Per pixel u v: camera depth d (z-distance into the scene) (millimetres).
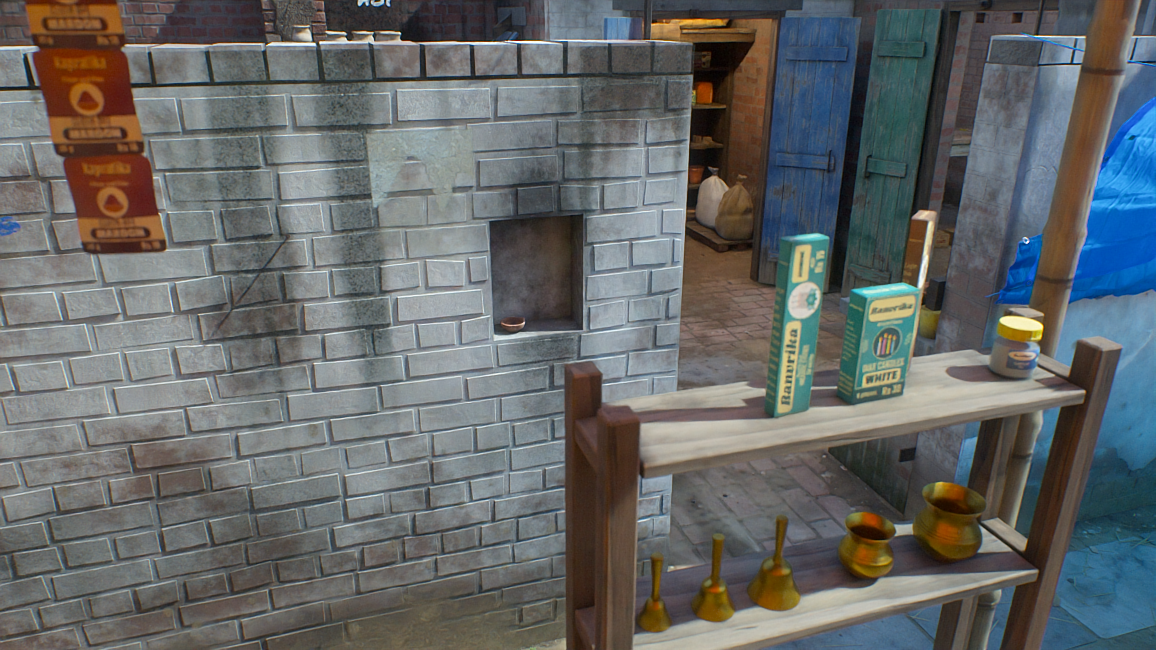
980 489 1302
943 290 3030
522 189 2160
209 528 2233
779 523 1097
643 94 2165
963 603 1378
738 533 3337
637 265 2349
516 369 2350
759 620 1098
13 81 1734
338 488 2309
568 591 1135
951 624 1404
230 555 2285
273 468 2232
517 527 2552
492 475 2455
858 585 1165
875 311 1000
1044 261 1211
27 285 1883
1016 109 2623
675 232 2346
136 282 1954
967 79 8721
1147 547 3242
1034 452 3167
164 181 1893
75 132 729
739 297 6129
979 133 2781
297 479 2260
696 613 1107
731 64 7649
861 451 3690
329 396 2205
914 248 1040
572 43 2063
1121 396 3203
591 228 2261
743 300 6065
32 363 1948
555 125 2128
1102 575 3080
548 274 2412
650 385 2512
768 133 6043
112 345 1989
